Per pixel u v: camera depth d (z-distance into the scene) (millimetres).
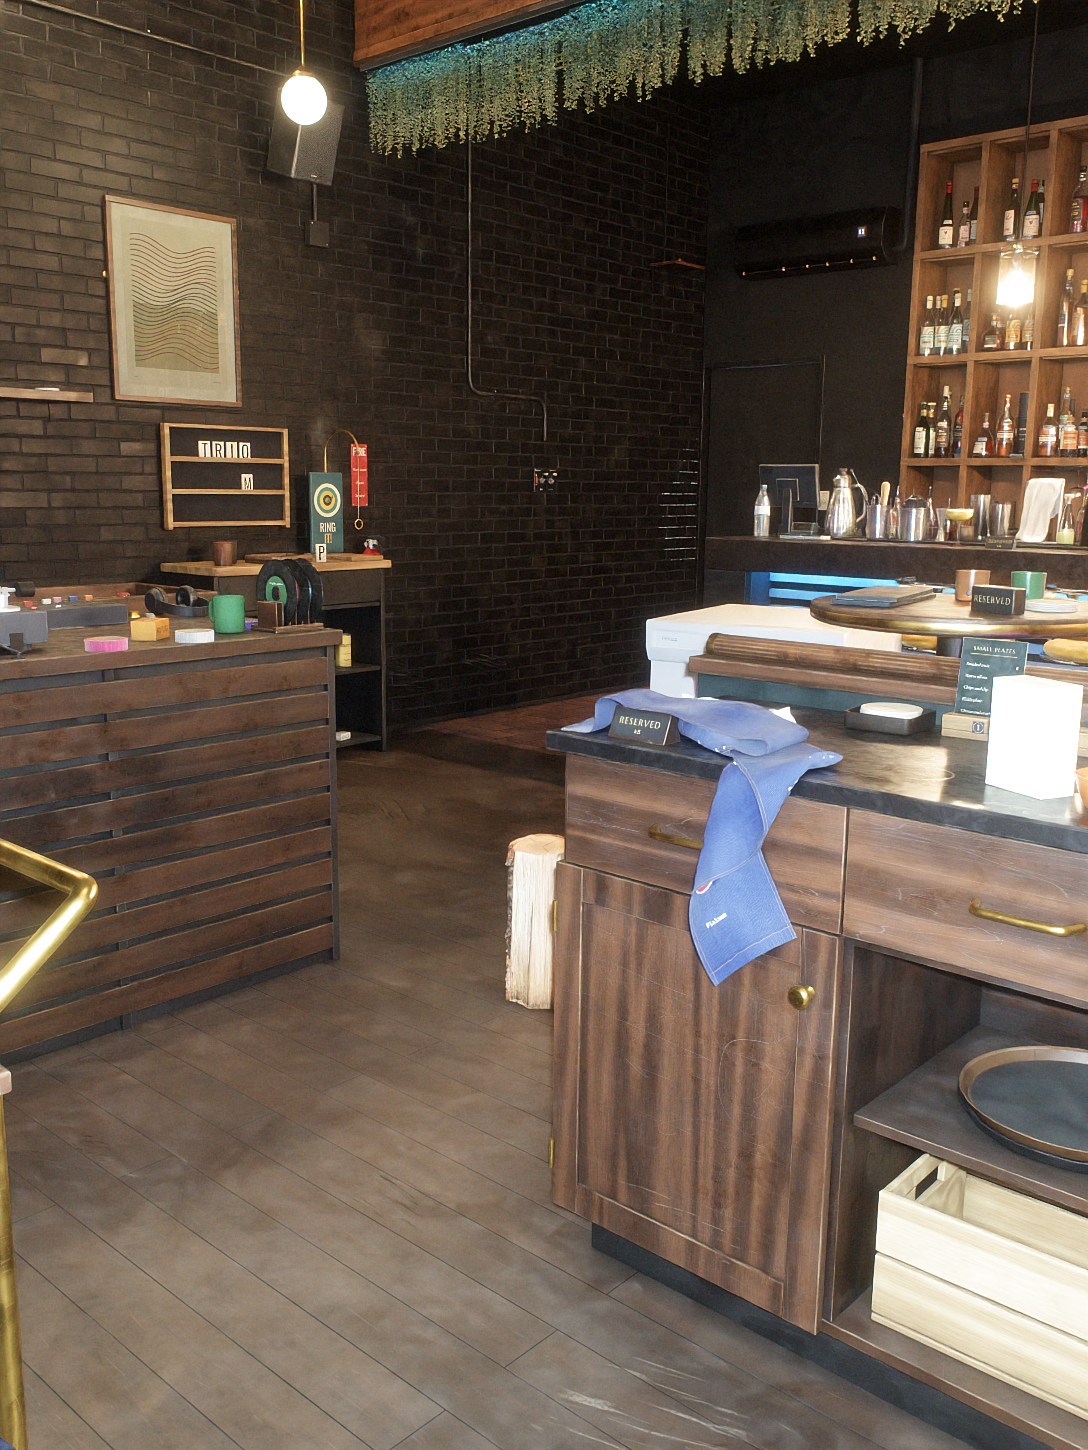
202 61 5377
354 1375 1851
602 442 7622
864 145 7326
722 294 8087
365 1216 2252
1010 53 6721
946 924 1586
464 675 7025
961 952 1578
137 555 5459
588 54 5211
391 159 6179
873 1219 1869
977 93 6862
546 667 7520
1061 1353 1634
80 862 2856
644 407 7874
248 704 3134
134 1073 2784
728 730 1833
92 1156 2441
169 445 5452
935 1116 1768
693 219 7987
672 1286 2056
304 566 3275
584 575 7663
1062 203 6415
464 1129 2560
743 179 7879
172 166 5342
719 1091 1870
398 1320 1974
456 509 6811
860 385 7537
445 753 6122
